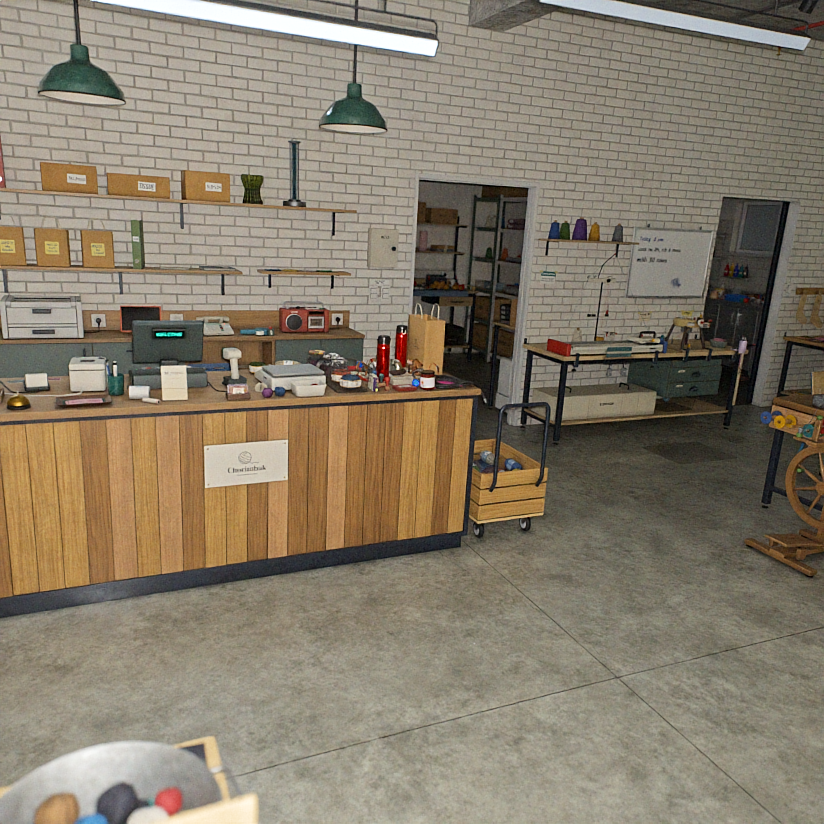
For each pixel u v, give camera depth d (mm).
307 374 3482
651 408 6319
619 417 6175
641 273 6510
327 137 5107
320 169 5144
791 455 5983
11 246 4370
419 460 3709
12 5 4219
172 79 4633
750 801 2322
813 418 4382
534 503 4105
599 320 6479
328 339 5137
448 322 9642
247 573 3501
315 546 3599
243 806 842
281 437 3374
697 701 2789
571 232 6122
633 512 4597
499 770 2381
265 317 5244
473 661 2953
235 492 3355
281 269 5218
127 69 4520
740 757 2510
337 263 5374
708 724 2664
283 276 5239
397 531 3775
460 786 2306
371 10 2144
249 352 5260
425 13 5159
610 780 2368
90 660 2840
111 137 4580
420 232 8994
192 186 4630
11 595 3076
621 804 2275
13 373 4396
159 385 3371
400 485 3704
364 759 2396
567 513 4522
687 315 6866
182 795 1144
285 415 3353
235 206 4982
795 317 7461
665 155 6300
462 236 9396
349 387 3506
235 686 2725
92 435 3037
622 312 6562
